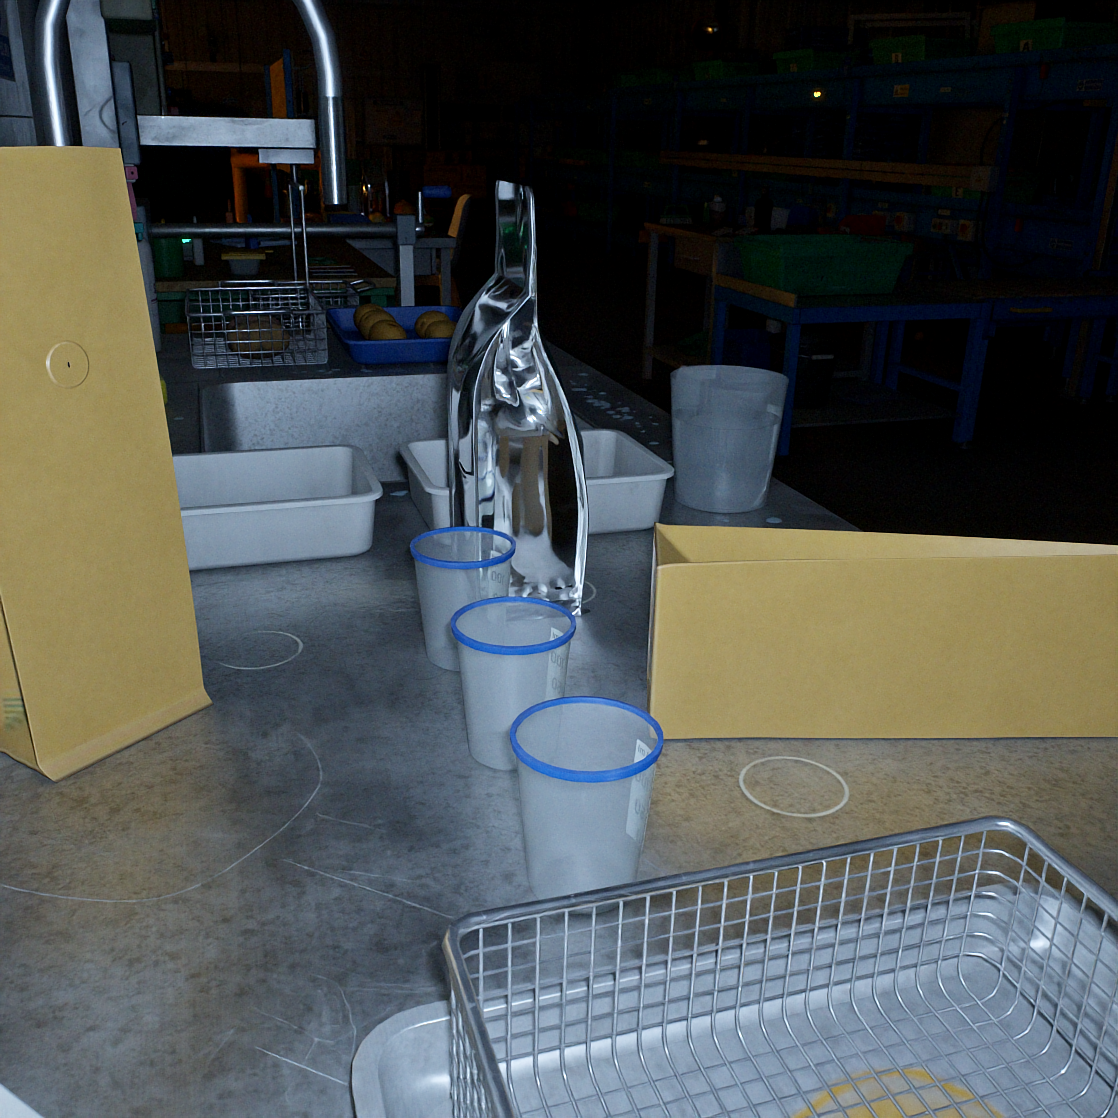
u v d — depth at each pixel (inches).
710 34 606.21
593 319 296.42
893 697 22.18
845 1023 15.12
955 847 19.14
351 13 772.11
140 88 120.09
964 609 21.54
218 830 19.17
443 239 169.96
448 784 20.67
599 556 31.99
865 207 286.42
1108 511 149.89
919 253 270.30
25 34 60.44
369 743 21.99
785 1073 14.19
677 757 21.73
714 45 609.75
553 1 804.30
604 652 26.07
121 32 117.71
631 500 33.36
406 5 775.42
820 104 302.37
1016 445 181.67
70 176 19.30
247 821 19.44
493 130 822.96
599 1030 14.64
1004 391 220.98
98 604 20.95
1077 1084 14.22
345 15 770.63
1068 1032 15.05
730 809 20.08
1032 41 227.75
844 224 193.19
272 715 22.96
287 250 117.55
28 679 19.95
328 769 21.07
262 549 30.46
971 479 162.82
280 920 17.03
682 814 19.91
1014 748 22.31
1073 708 22.49
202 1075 14.22
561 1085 14.04
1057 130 274.79
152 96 120.70
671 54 678.54
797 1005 15.36
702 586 21.10
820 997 15.50
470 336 27.23
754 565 21.03
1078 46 213.27
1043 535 140.17
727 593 21.20
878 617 21.53
